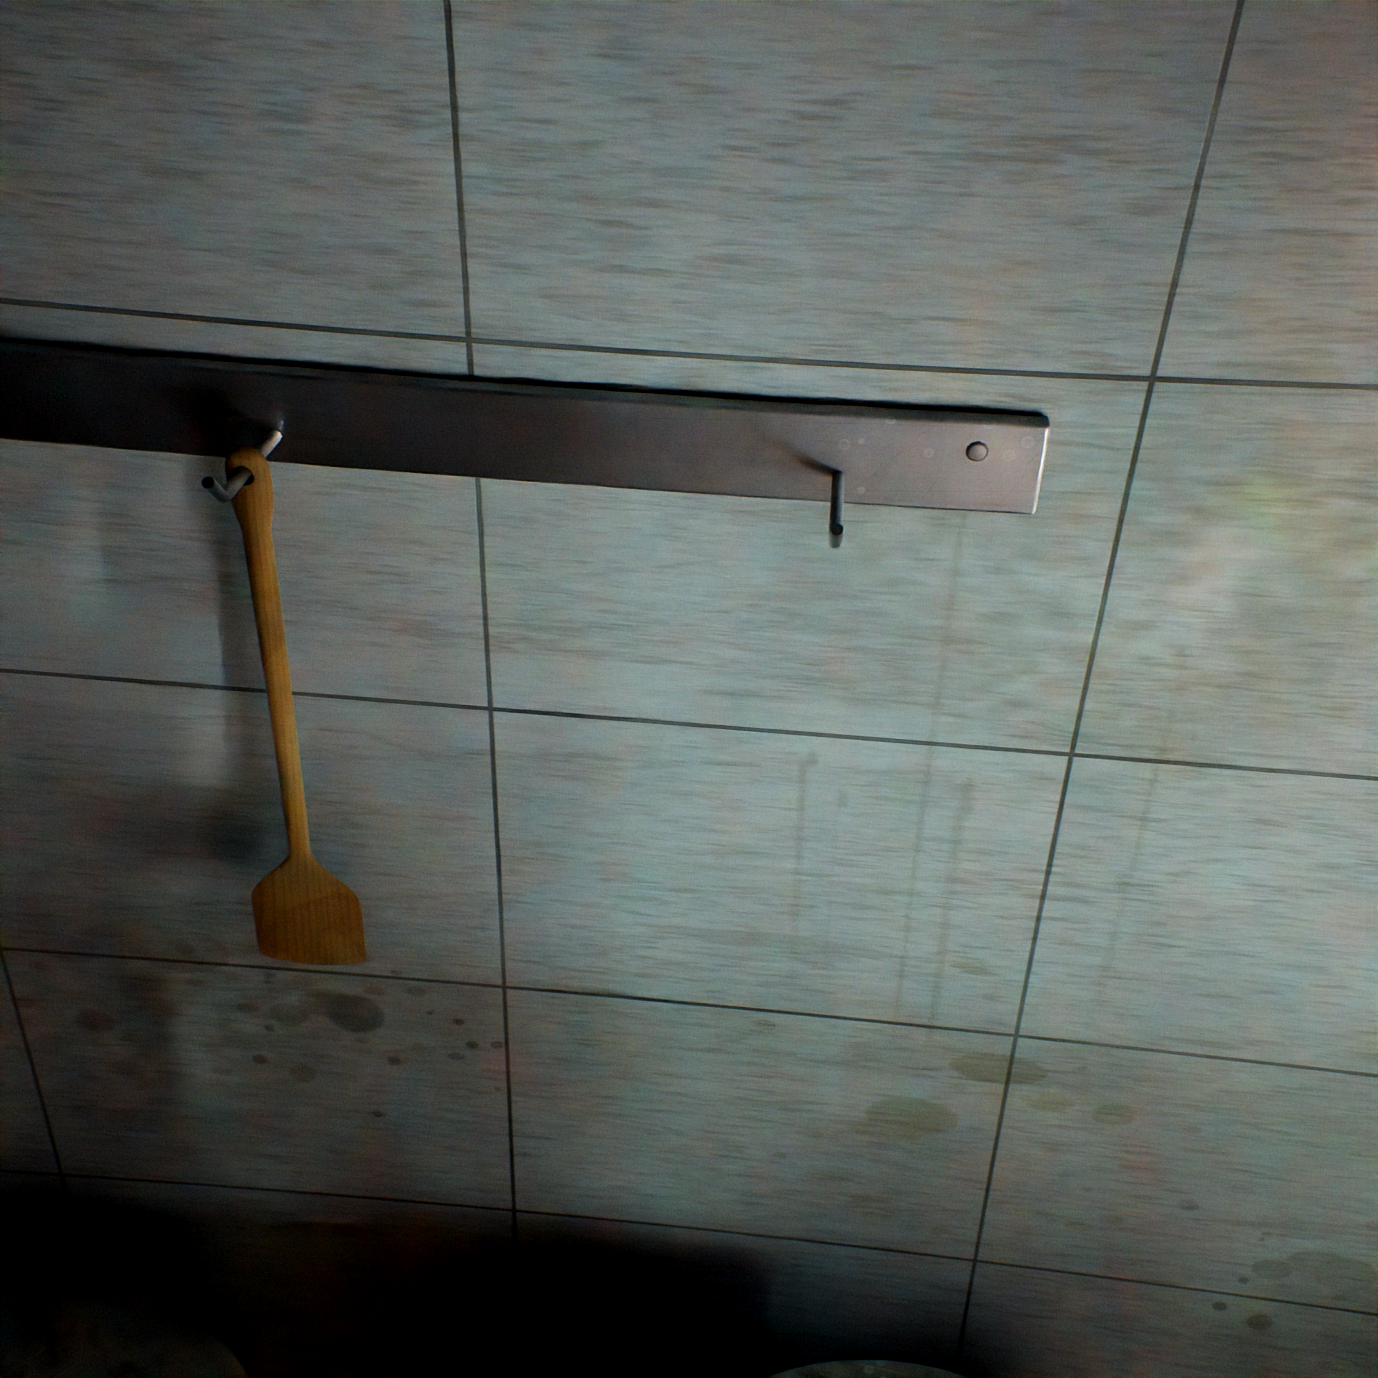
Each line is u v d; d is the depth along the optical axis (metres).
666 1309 1.085
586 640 0.790
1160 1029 0.897
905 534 0.739
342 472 0.751
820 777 0.823
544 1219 1.046
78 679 0.835
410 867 0.887
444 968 0.928
